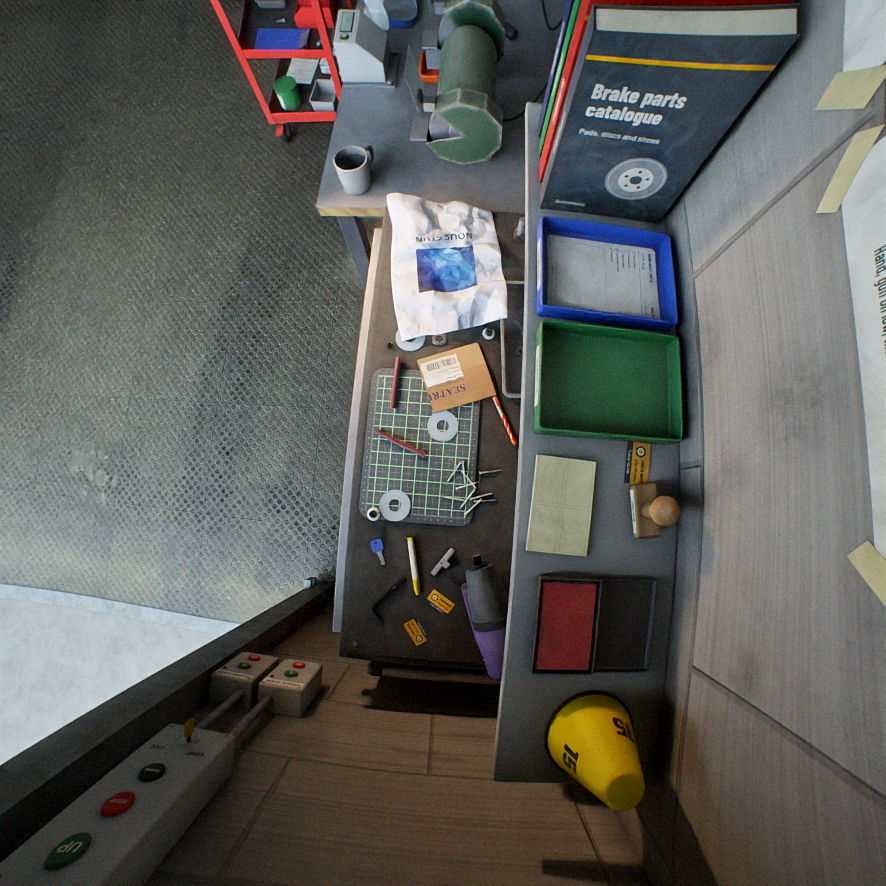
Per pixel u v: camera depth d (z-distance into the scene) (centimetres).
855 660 23.3
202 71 211.1
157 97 209.4
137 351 189.4
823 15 29.0
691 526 45.1
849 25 27.0
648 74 32.6
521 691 46.2
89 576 176.3
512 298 88.3
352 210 99.6
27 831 41.7
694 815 36.5
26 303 194.6
